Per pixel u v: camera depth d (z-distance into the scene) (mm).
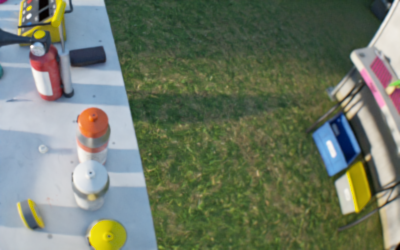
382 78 646
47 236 420
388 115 493
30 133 610
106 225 278
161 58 1807
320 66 1698
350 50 1842
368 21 2459
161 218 1006
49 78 607
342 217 668
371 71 700
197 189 1096
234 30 2057
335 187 862
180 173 1182
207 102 1513
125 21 2120
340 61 1733
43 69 579
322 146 1085
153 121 1432
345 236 543
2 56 809
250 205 975
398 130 394
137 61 1787
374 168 740
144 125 1415
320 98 1434
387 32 778
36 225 402
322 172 984
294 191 959
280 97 1492
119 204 478
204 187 1105
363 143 959
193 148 1285
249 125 1357
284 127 1303
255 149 1227
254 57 1804
